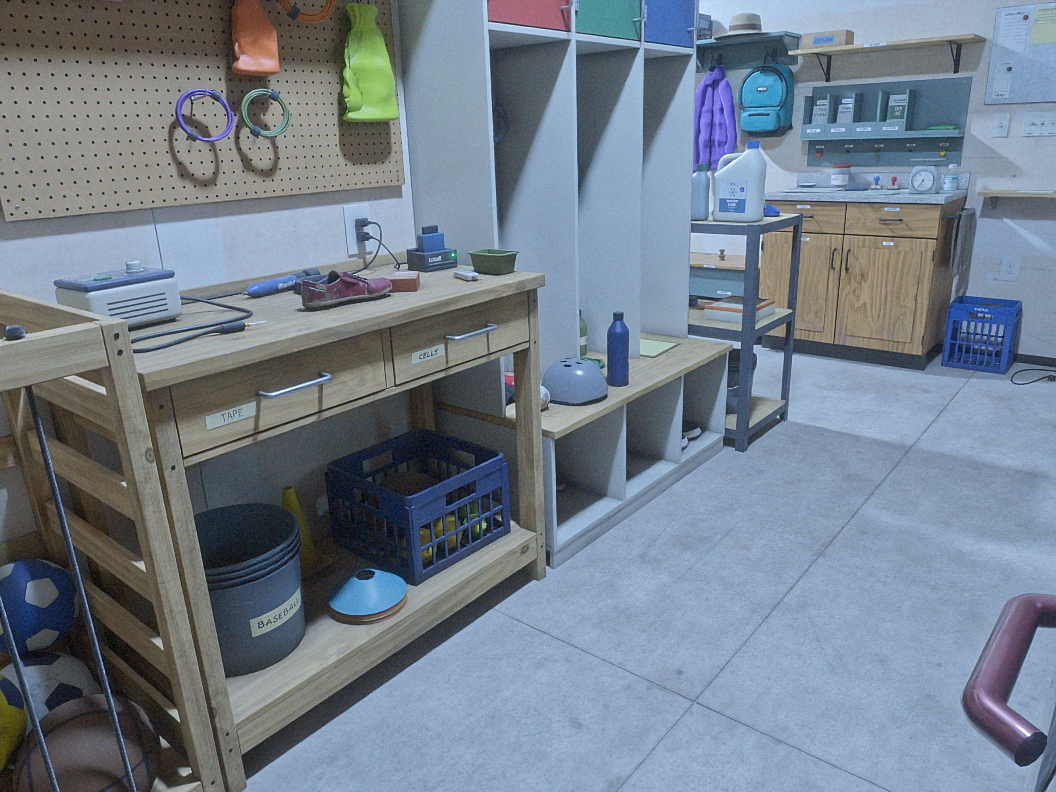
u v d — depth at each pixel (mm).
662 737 1647
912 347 3947
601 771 1564
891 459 2974
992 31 3790
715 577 2233
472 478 2037
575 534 2355
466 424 2378
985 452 3003
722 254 4762
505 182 2505
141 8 1580
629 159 2615
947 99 3981
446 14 1996
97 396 1230
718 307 3113
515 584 2238
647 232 3057
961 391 3697
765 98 4428
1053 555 2272
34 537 1603
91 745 1273
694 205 3015
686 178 2888
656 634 1989
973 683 443
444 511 1982
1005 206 3956
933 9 3923
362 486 1998
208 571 1537
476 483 2057
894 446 3094
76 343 1082
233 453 1958
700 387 3093
